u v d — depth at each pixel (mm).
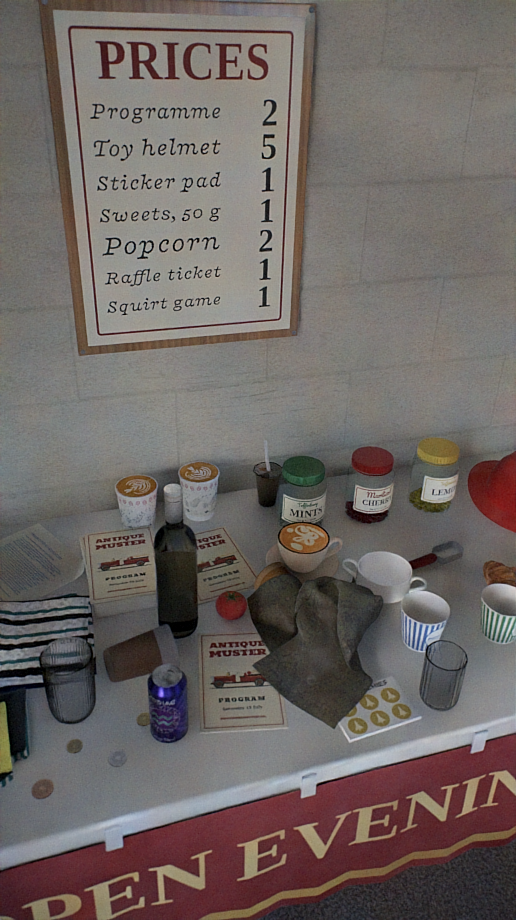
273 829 1160
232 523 1654
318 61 1352
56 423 1554
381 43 1369
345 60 1365
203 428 1664
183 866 1135
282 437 1739
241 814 1116
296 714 1212
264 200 1431
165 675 1121
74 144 1286
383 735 1182
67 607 1369
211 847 1136
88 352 1479
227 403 1650
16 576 1483
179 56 1267
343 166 1460
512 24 1422
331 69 1367
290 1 1291
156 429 1630
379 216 1535
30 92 1245
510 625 1325
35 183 1315
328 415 1746
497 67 1456
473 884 1735
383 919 1664
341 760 1142
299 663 1289
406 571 1455
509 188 1591
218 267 1470
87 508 1679
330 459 1814
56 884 1066
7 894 1044
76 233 1360
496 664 1317
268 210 1443
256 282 1509
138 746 1154
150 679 1118
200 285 1477
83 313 1437
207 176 1377
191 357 1568
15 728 1147
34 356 1468
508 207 1613
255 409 1679
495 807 1322
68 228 1352
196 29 1255
